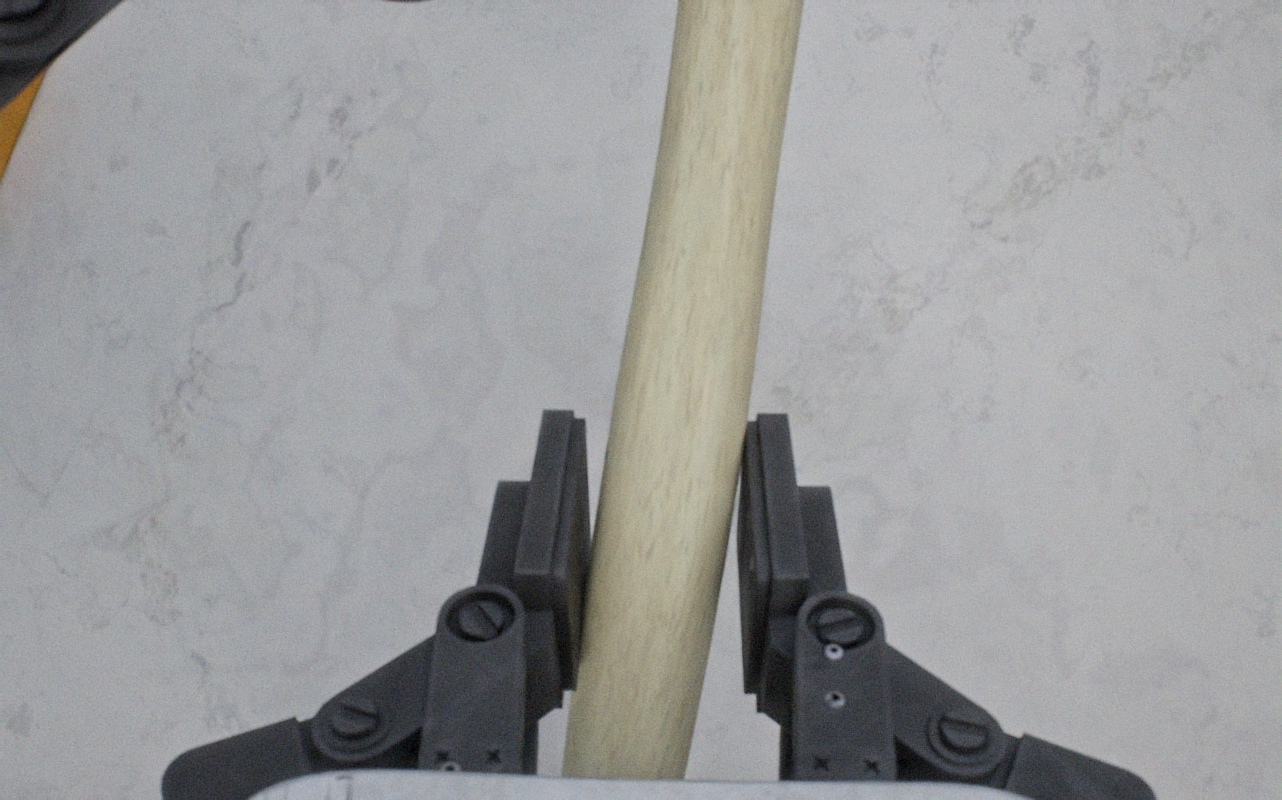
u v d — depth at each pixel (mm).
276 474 330
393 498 330
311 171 331
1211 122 330
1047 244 330
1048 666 329
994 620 329
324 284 330
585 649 166
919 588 329
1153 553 329
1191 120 330
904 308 330
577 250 330
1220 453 329
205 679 329
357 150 331
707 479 159
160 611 330
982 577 329
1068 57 330
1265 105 330
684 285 156
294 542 330
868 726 121
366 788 107
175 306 330
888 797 106
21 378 330
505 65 331
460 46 331
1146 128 330
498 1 331
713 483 160
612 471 163
